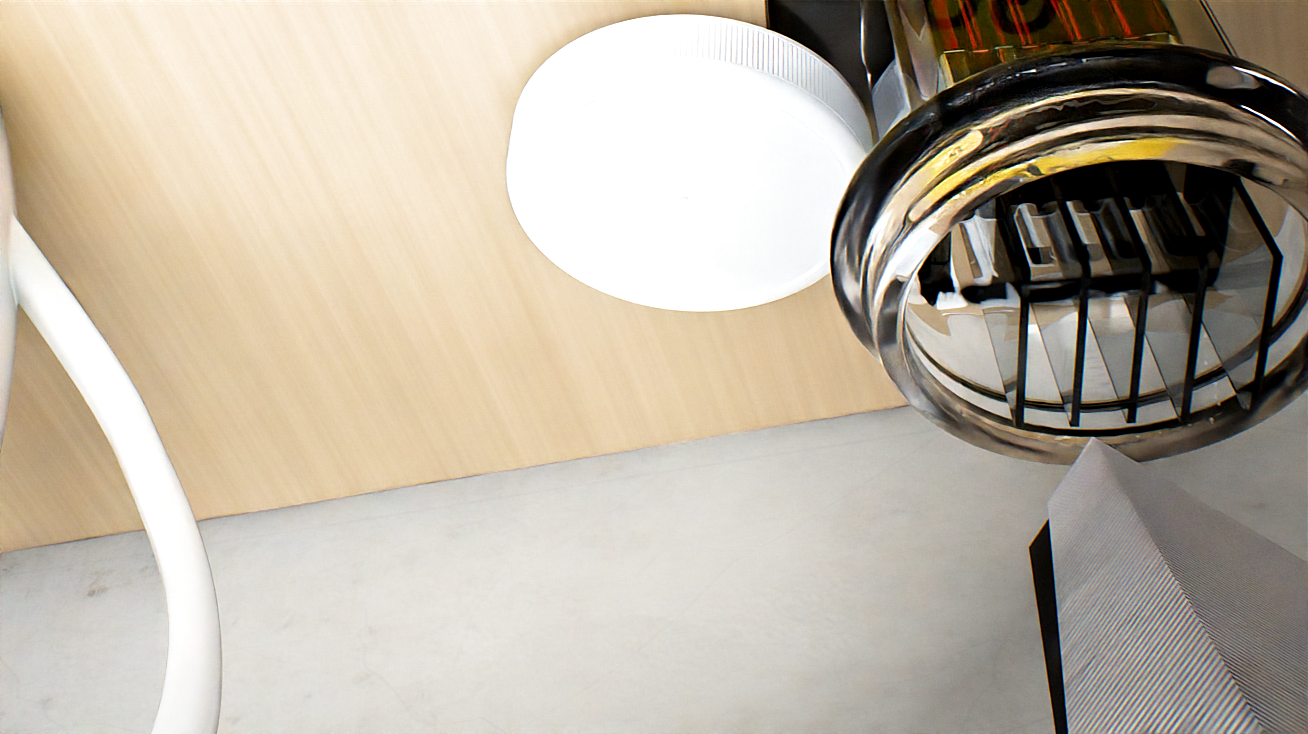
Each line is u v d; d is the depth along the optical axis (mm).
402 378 342
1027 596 300
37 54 304
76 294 340
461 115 300
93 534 386
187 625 218
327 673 345
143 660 367
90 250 332
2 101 312
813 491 335
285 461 362
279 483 366
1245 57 272
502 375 338
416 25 290
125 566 392
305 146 309
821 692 300
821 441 344
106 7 296
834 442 343
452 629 342
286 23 293
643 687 315
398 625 348
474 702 326
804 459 342
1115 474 54
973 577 307
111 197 323
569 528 351
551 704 319
